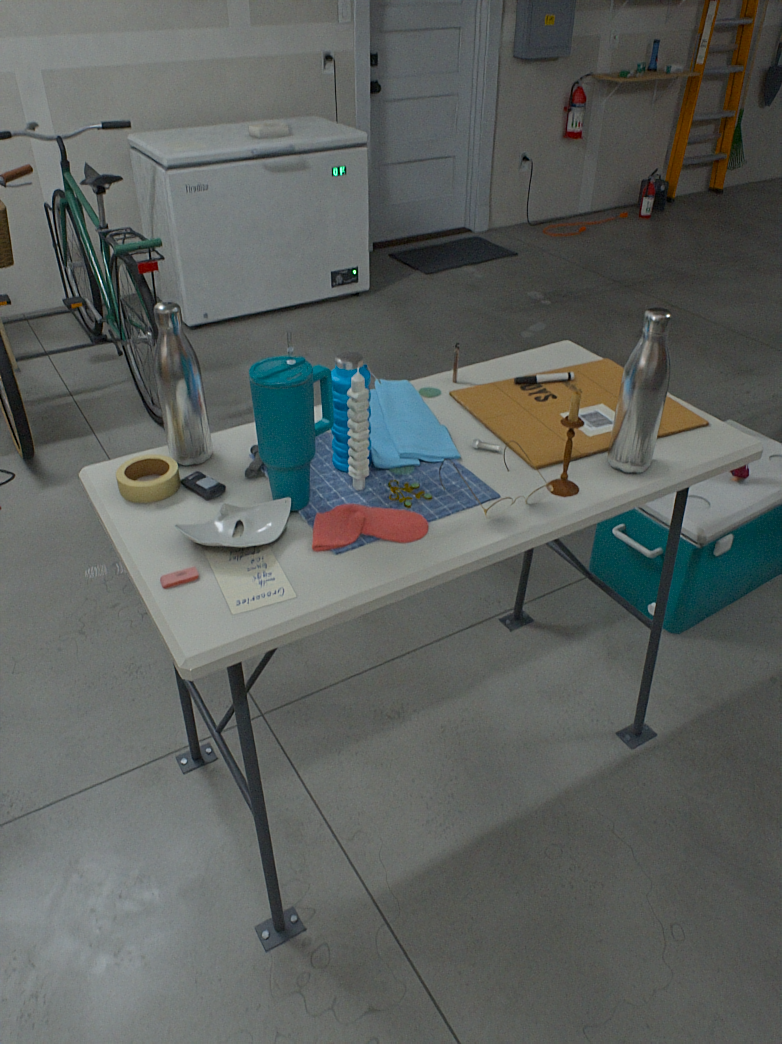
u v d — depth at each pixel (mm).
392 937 1675
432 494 1451
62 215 3750
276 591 1240
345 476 1498
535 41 5061
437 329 4269
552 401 1733
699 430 1651
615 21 5416
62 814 1908
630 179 6175
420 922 1701
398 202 5380
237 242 4112
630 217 5989
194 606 1214
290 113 4637
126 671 2280
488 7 4915
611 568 2523
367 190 4332
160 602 1221
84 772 2004
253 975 1613
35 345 4092
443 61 5059
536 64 5278
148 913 1715
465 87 5209
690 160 6133
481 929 1689
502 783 1981
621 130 5898
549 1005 1568
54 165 4162
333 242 4384
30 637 2389
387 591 1257
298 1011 1559
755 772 2008
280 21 4365
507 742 2082
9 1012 1555
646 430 1456
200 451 1518
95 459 3202
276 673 2275
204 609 1209
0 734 2098
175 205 3866
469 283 4837
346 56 4635
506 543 1353
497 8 4929
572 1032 1529
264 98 4523
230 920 1703
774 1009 1562
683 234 5650
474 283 4837
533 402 1729
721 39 5945
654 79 5458
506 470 1525
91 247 3649
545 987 1595
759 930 1688
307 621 1201
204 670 1140
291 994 1584
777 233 5678
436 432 1609
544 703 2188
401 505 1423
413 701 2193
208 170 3863
